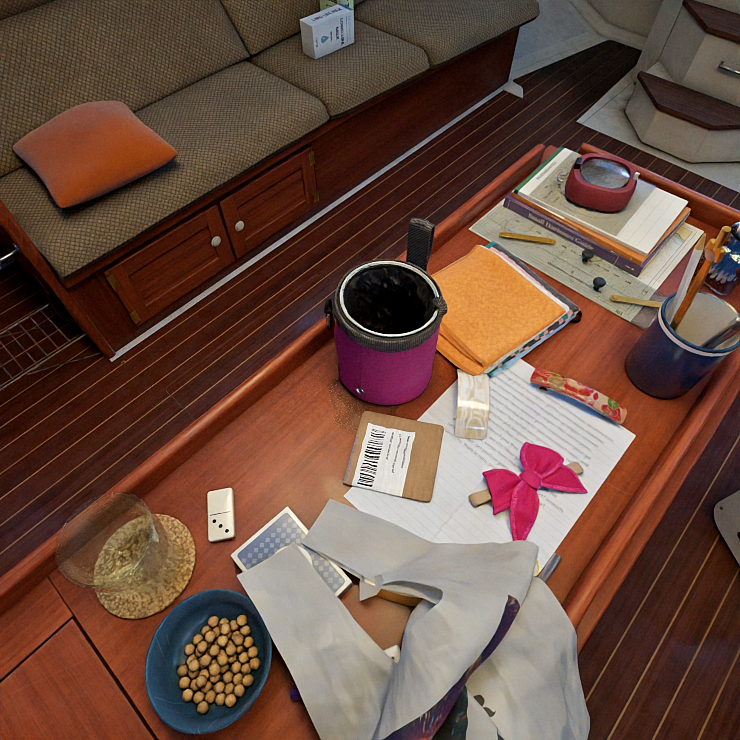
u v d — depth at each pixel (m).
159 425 1.361
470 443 0.522
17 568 0.431
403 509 0.485
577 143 2.038
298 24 1.674
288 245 1.733
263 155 1.417
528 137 2.064
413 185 1.903
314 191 1.712
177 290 1.511
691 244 0.677
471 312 0.584
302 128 1.467
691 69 1.909
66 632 0.431
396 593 0.425
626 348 0.587
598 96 2.226
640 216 0.661
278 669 0.415
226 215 1.484
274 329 1.536
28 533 1.207
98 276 1.304
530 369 0.571
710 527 1.201
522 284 0.602
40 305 1.596
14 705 0.403
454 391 0.556
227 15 1.567
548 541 0.468
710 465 1.286
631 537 0.443
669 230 0.654
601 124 2.109
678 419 0.536
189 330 1.536
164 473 0.500
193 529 0.478
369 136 1.789
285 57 1.607
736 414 1.365
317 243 1.737
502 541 0.468
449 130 2.095
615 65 2.370
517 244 0.679
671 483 0.517
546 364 0.576
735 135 1.857
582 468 0.498
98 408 1.391
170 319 1.560
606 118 2.133
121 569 0.454
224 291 1.621
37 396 1.414
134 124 1.209
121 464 1.301
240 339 1.516
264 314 1.568
